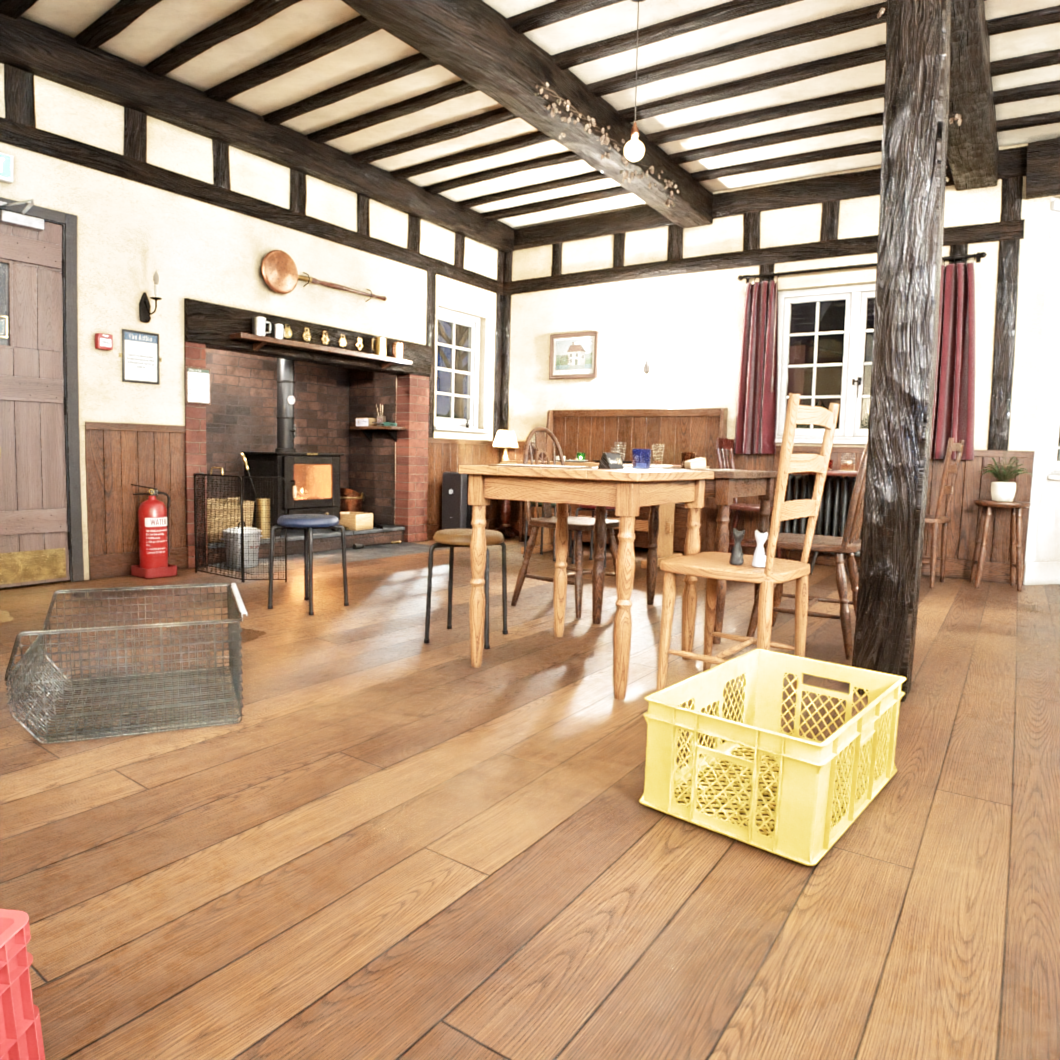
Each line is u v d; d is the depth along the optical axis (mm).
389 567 4968
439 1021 978
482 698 2344
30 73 3648
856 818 1587
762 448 5698
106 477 4210
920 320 2278
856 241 5328
